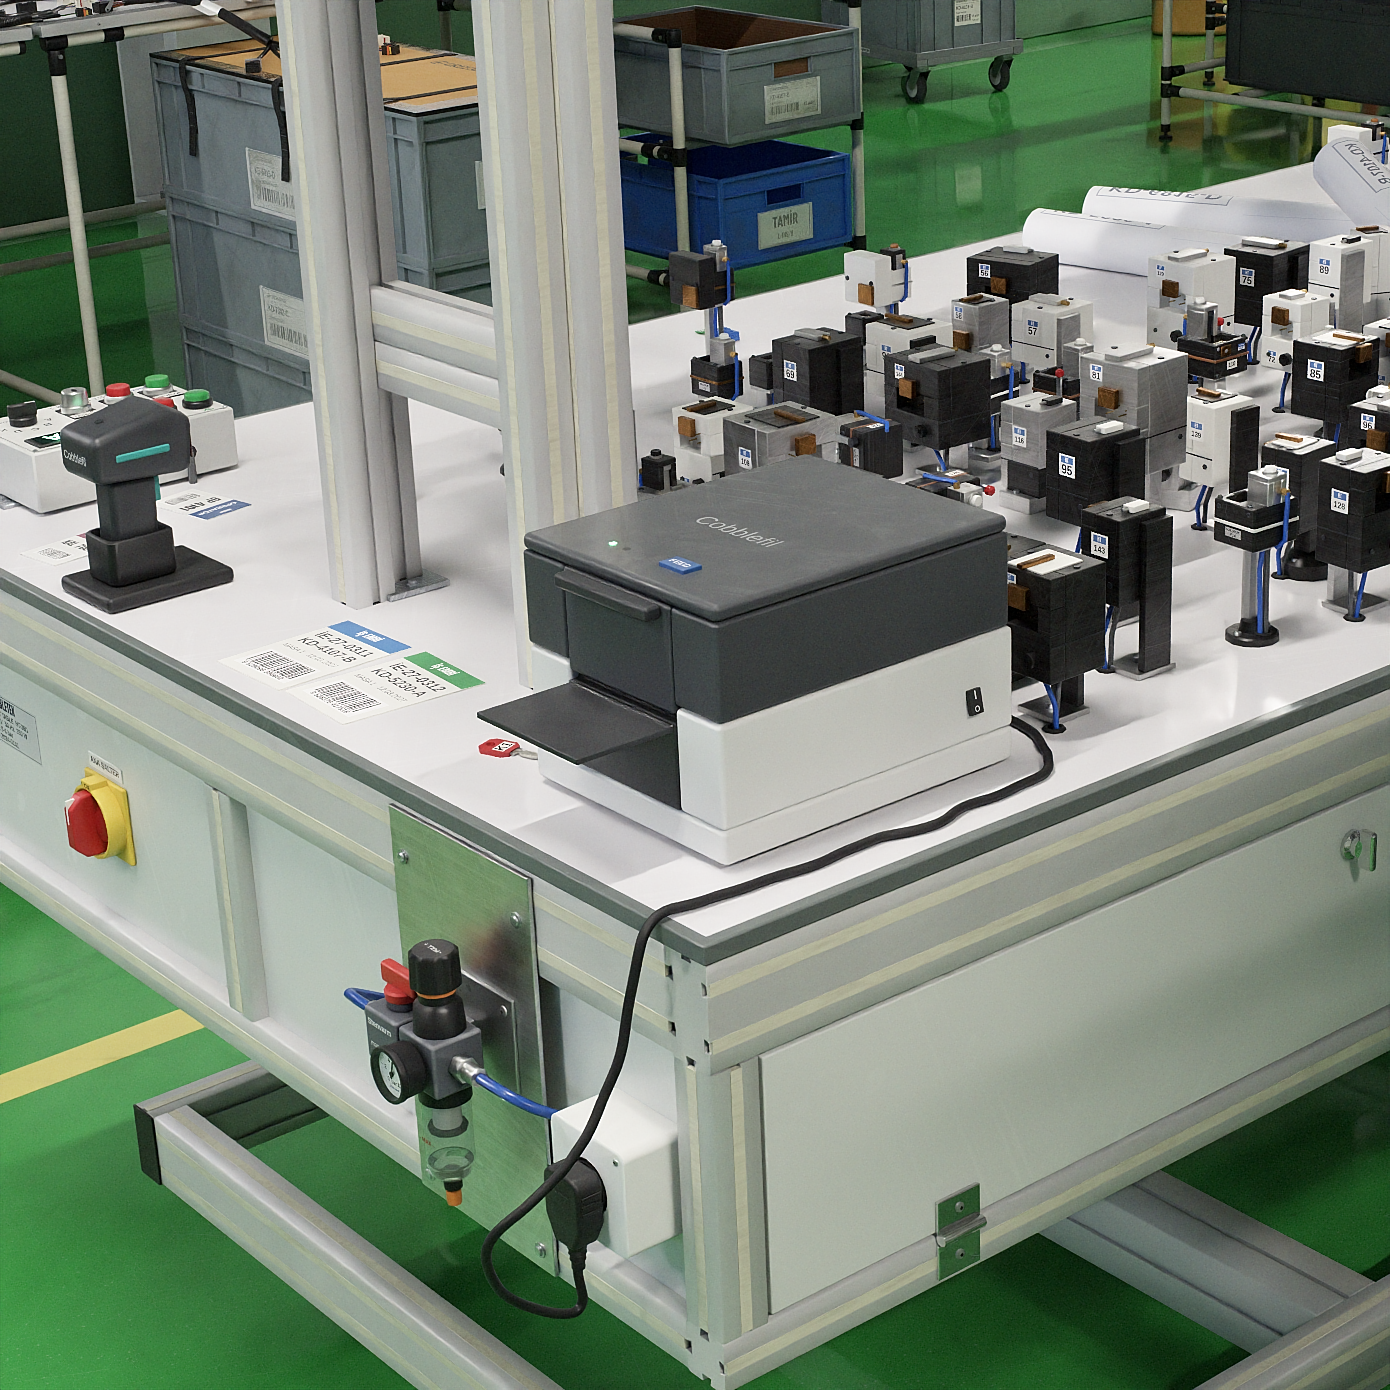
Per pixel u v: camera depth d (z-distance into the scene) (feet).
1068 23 34.587
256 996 7.590
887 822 6.292
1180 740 6.648
